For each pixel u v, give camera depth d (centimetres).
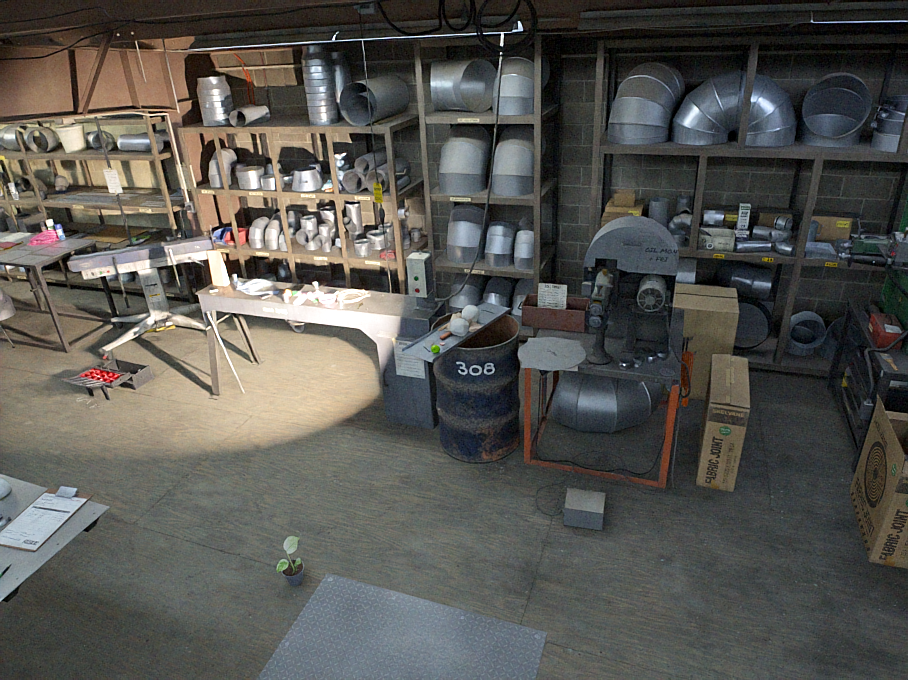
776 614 296.1
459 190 516.2
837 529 342.1
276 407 484.9
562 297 415.9
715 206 503.6
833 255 438.8
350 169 593.1
